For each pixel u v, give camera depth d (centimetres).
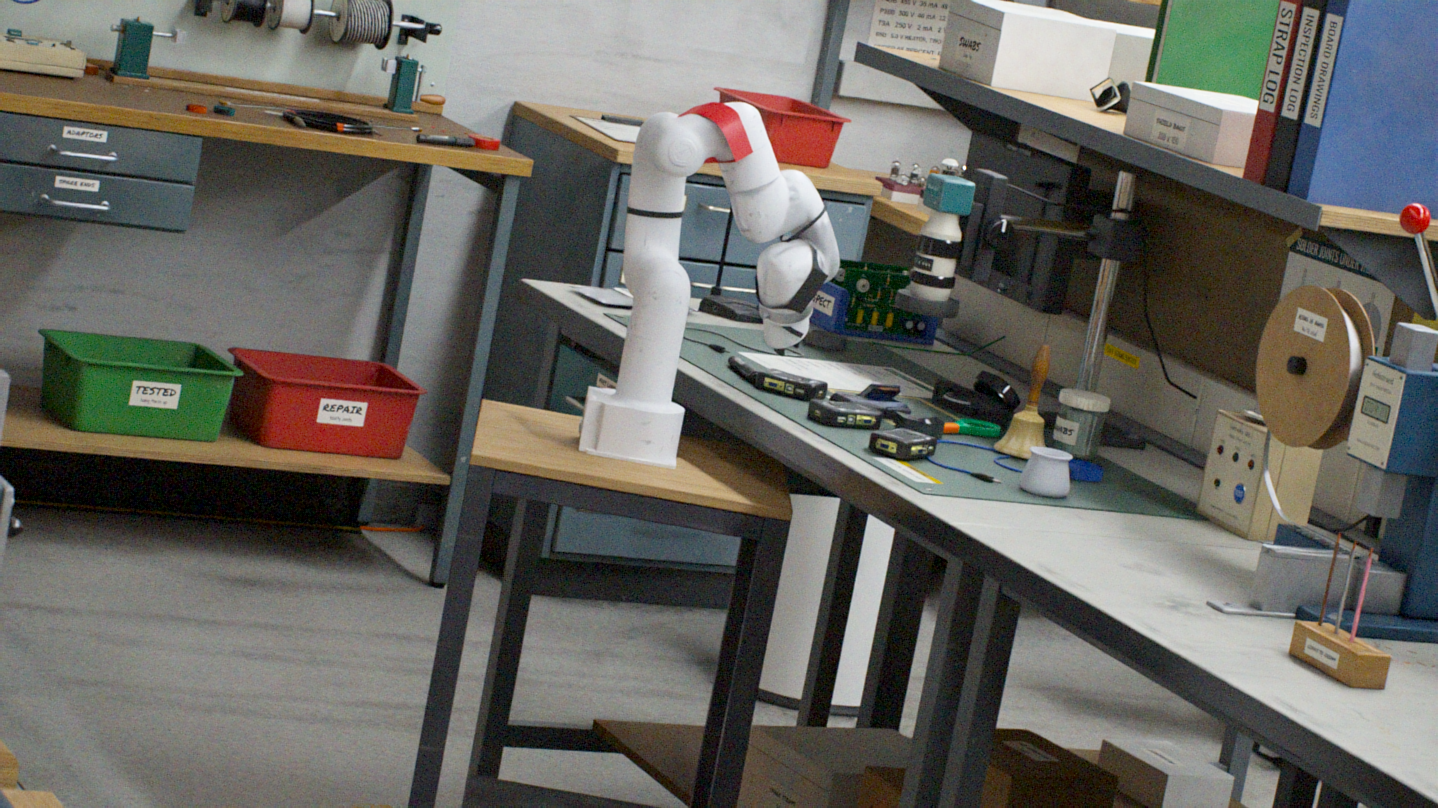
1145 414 617.6
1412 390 493.7
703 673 788.8
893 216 837.6
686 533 831.6
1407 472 496.4
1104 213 629.7
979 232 587.2
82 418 787.4
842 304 651.7
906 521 526.1
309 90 832.1
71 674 703.1
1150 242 627.8
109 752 661.2
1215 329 609.1
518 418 583.9
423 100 827.3
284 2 814.9
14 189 757.5
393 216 850.2
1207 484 553.4
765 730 623.7
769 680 775.3
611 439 567.7
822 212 571.3
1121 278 634.5
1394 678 474.7
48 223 819.0
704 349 612.0
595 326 620.0
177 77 819.6
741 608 596.3
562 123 830.5
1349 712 452.5
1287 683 461.2
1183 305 617.6
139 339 814.4
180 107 778.5
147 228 772.2
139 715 685.9
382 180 847.3
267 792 655.8
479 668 760.0
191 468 844.2
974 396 599.8
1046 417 602.8
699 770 600.6
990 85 625.8
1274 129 549.9
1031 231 592.4
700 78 872.6
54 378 797.8
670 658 795.7
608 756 716.1
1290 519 545.4
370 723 708.1
